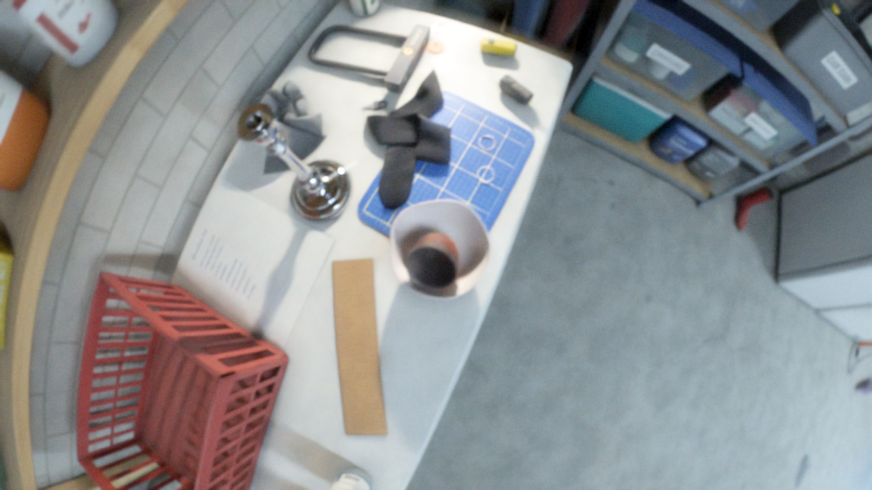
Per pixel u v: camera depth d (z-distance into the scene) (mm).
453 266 495
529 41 1123
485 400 1162
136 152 390
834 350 1158
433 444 1116
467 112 605
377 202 561
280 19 586
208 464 288
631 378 1179
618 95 1097
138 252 455
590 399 1161
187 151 509
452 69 632
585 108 1262
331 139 591
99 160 320
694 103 922
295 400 481
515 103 615
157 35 177
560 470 1087
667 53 790
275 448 457
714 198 1227
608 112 1214
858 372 1092
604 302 1255
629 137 1290
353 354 501
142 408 438
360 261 536
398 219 486
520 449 1113
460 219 520
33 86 154
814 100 527
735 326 1224
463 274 511
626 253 1304
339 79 623
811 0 360
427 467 1091
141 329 433
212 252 535
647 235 1324
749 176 1419
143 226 454
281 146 381
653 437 1111
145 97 367
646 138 1326
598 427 1131
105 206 356
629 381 1176
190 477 419
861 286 742
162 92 397
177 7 180
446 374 500
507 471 1089
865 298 770
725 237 1330
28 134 117
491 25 1493
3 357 90
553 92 625
